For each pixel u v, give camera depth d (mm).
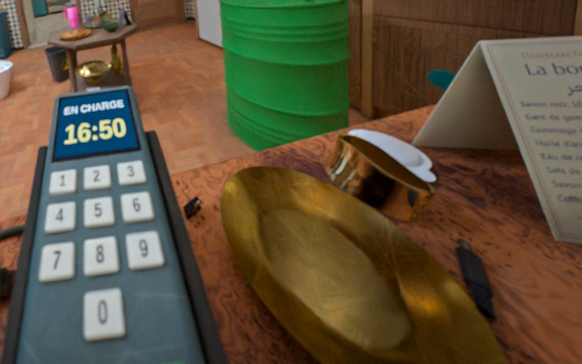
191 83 2013
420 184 188
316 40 1000
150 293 95
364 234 165
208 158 1229
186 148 1315
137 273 100
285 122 1106
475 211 177
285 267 157
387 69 1227
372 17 1252
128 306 92
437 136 228
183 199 218
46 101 2059
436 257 156
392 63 1199
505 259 150
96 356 83
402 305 134
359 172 197
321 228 176
